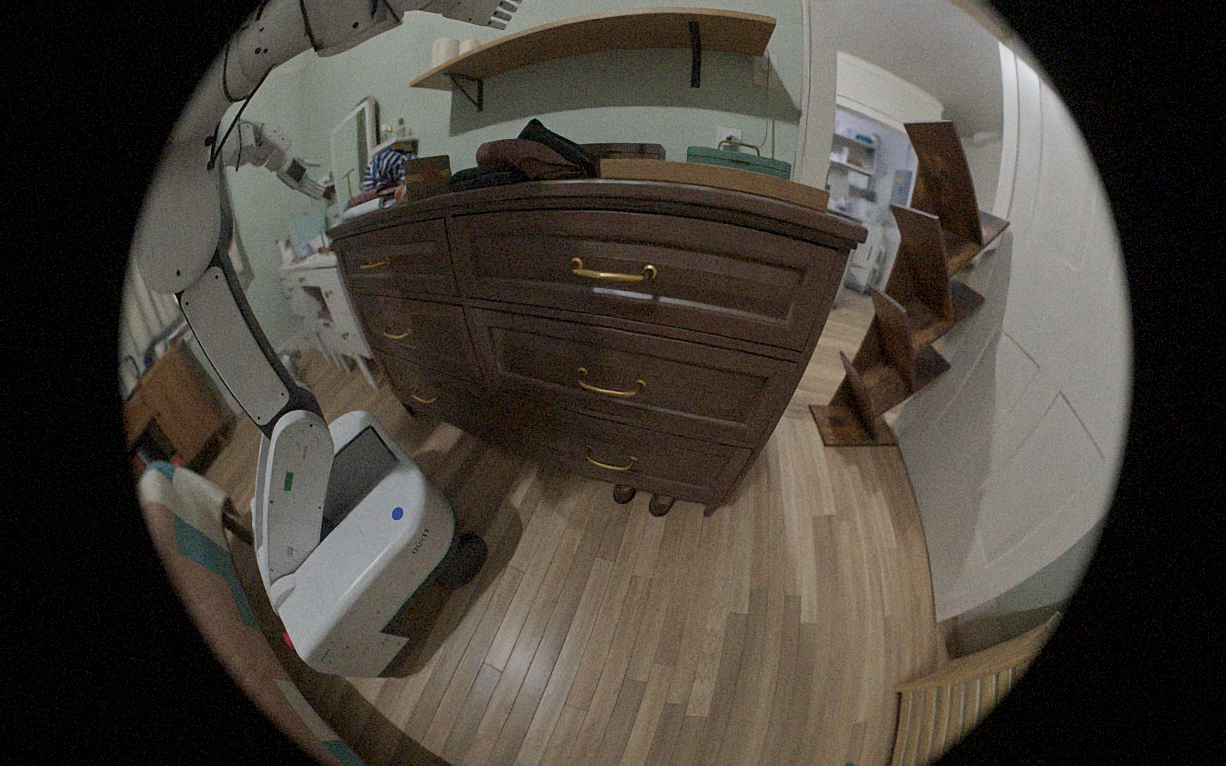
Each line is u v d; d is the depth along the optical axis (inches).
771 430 19.93
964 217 16.25
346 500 18.61
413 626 15.99
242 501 14.85
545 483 34.39
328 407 39.09
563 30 14.61
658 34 15.63
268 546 6.32
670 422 22.12
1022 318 11.37
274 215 32.18
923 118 44.32
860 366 39.91
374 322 27.51
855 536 25.74
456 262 18.89
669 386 20.10
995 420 15.13
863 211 88.63
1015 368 12.57
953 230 19.83
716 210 12.53
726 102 21.00
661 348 18.42
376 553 12.06
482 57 17.10
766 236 12.69
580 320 18.97
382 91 23.88
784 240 12.49
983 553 9.64
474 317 21.51
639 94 22.67
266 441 9.75
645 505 32.57
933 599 13.60
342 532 12.18
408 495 16.55
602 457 27.73
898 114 49.86
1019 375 11.75
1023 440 9.45
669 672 16.17
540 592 22.87
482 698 11.67
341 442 18.80
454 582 19.74
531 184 13.65
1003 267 14.17
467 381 27.27
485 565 24.35
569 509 31.65
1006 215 11.70
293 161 10.75
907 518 25.41
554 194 13.75
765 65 16.45
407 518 15.02
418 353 27.45
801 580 22.75
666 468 26.00
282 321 44.19
